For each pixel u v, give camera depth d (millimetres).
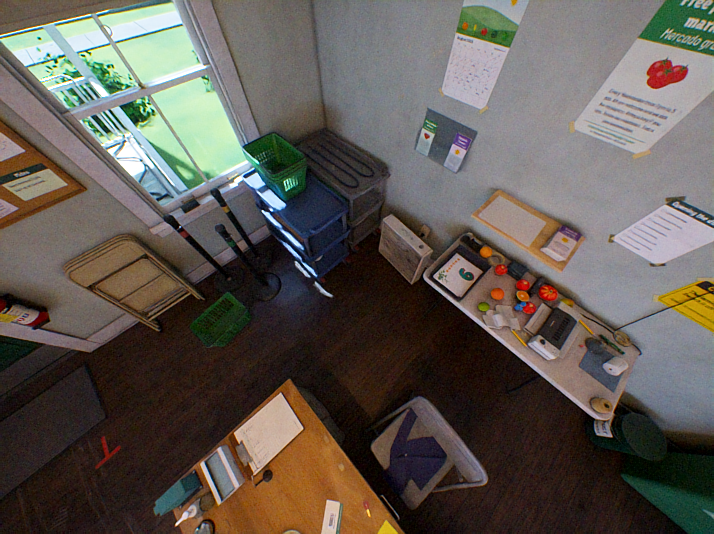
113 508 1609
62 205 1406
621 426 1545
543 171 1233
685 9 704
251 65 1617
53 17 1009
